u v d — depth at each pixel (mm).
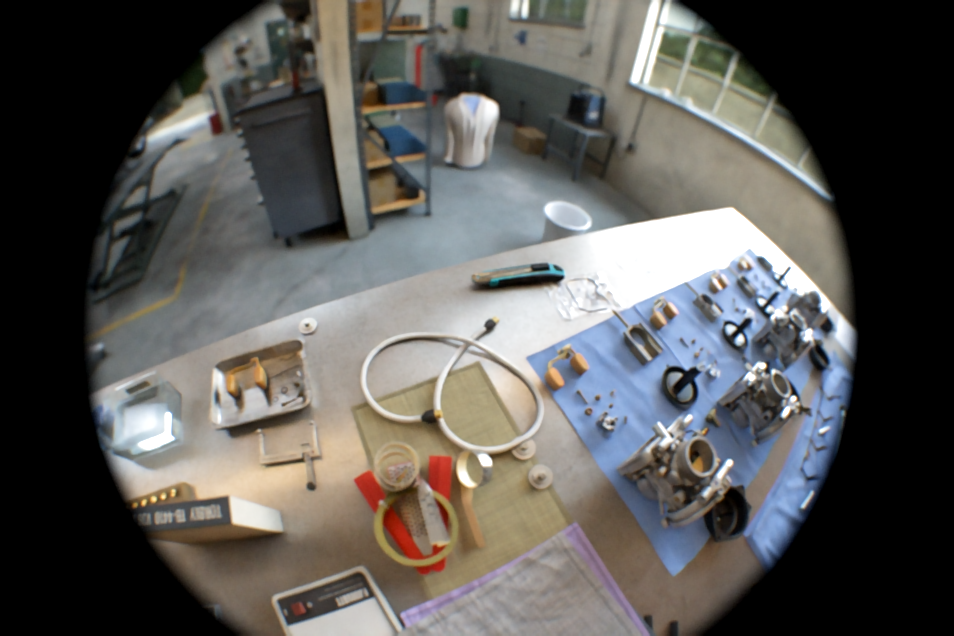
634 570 263
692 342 473
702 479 255
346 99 1276
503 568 266
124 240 1932
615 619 223
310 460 318
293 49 1032
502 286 518
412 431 358
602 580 255
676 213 2315
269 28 4860
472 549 279
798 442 350
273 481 301
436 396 380
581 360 412
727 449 353
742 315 535
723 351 467
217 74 3069
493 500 315
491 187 2530
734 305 552
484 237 2072
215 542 239
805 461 327
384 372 407
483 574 263
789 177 1289
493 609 236
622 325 486
